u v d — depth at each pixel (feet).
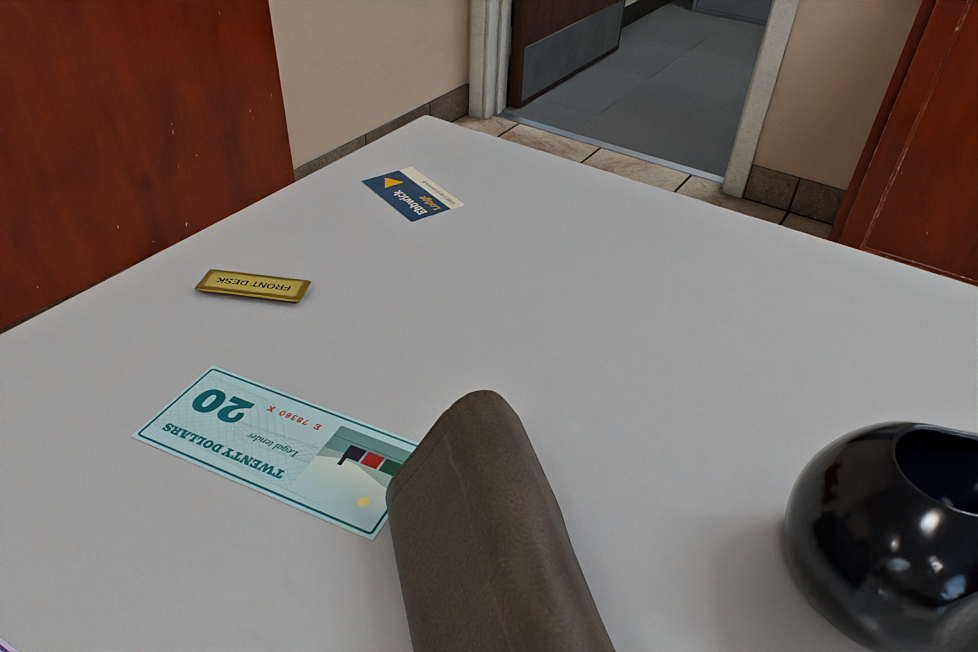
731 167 7.227
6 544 1.122
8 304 4.677
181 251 1.773
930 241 5.293
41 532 1.141
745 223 1.992
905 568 0.875
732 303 1.697
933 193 5.115
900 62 4.845
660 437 1.354
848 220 5.519
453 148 2.287
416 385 1.437
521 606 0.815
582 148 8.123
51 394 1.377
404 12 7.122
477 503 0.938
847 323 1.654
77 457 1.261
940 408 1.446
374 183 2.079
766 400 1.444
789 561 1.055
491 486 0.937
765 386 1.476
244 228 1.867
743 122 6.926
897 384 1.497
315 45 6.299
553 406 1.406
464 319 1.608
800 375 1.507
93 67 4.529
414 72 7.613
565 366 1.499
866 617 0.920
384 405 1.390
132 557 1.113
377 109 7.330
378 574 1.108
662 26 11.906
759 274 1.797
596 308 1.660
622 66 10.311
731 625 1.066
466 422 1.027
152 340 1.510
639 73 10.112
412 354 1.509
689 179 7.636
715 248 1.884
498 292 1.693
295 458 1.276
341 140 7.047
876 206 5.350
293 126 6.440
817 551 0.962
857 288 1.767
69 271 4.935
